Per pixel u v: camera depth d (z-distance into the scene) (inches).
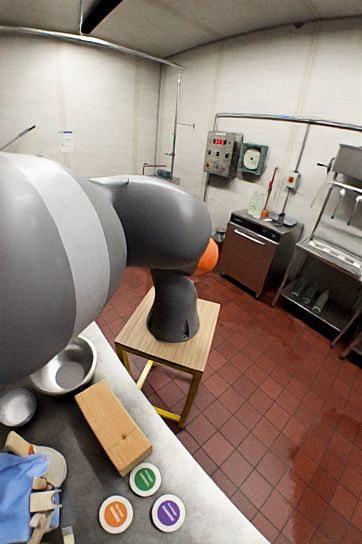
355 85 51.29
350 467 37.29
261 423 47.81
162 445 17.61
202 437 44.58
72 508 12.24
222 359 64.32
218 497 14.11
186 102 108.35
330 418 48.24
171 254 9.93
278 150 81.72
